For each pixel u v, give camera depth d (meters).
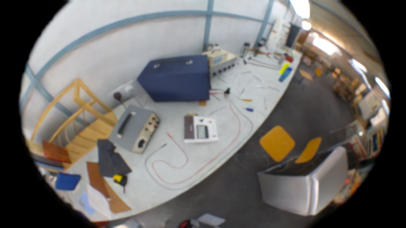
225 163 1.239
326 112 1.944
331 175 0.282
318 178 0.320
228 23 0.781
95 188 0.241
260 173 1.078
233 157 1.296
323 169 0.375
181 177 0.435
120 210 0.189
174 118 0.649
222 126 0.639
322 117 1.820
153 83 0.529
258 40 1.403
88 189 0.207
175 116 0.658
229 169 1.185
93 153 0.413
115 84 0.567
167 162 0.480
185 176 0.440
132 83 0.653
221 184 1.042
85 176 0.275
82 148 0.394
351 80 3.427
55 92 0.216
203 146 0.555
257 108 0.742
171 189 0.380
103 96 0.545
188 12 0.469
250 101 0.775
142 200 0.300
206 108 0.712
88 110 0.310
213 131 0.569
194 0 0.404
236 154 1.236
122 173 0.380
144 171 0.427
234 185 1.031
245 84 0.894
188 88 0.574
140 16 0.326
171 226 0.464
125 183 0.336
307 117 1.790
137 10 0.289
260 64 1.171
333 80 3.747
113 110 0.637
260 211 0.675
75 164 0.297
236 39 1.084
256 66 1.122
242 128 0.638
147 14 0.339
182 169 0.464
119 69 0.518
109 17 0.222
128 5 0.226
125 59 0.500
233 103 0.750
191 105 0.718
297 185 0.450
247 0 0.572
